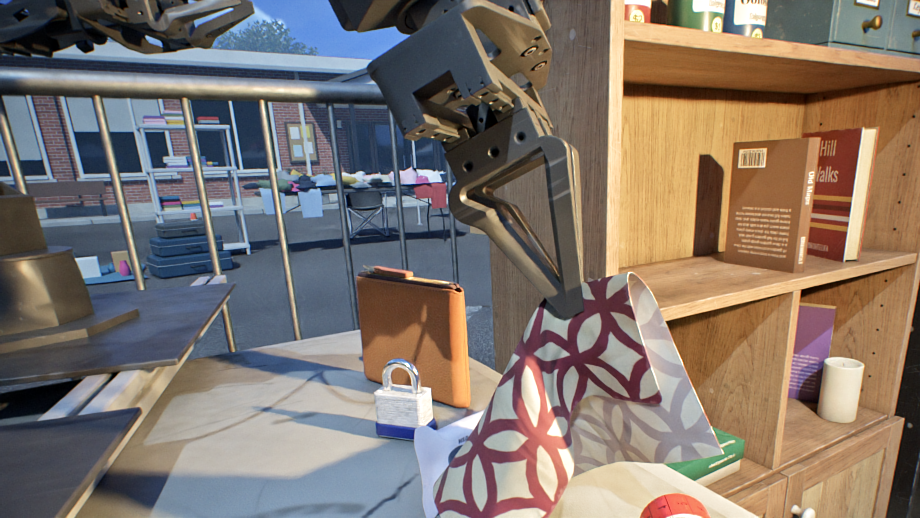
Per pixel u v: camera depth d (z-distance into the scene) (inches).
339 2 9.29
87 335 22.40
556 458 10.22
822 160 39.35
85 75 33.00
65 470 12.11
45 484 11.57
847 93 42.89
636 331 9.57
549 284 9.90
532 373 10.18
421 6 8.93
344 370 23.03
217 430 17.98
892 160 41.15
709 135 40.88
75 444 13.29
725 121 41.40
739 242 38.13
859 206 37.30
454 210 9.21
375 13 8.80
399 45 6.87
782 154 34.35
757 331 36.33
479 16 6.97
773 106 43.82
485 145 8.80
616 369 10.28
